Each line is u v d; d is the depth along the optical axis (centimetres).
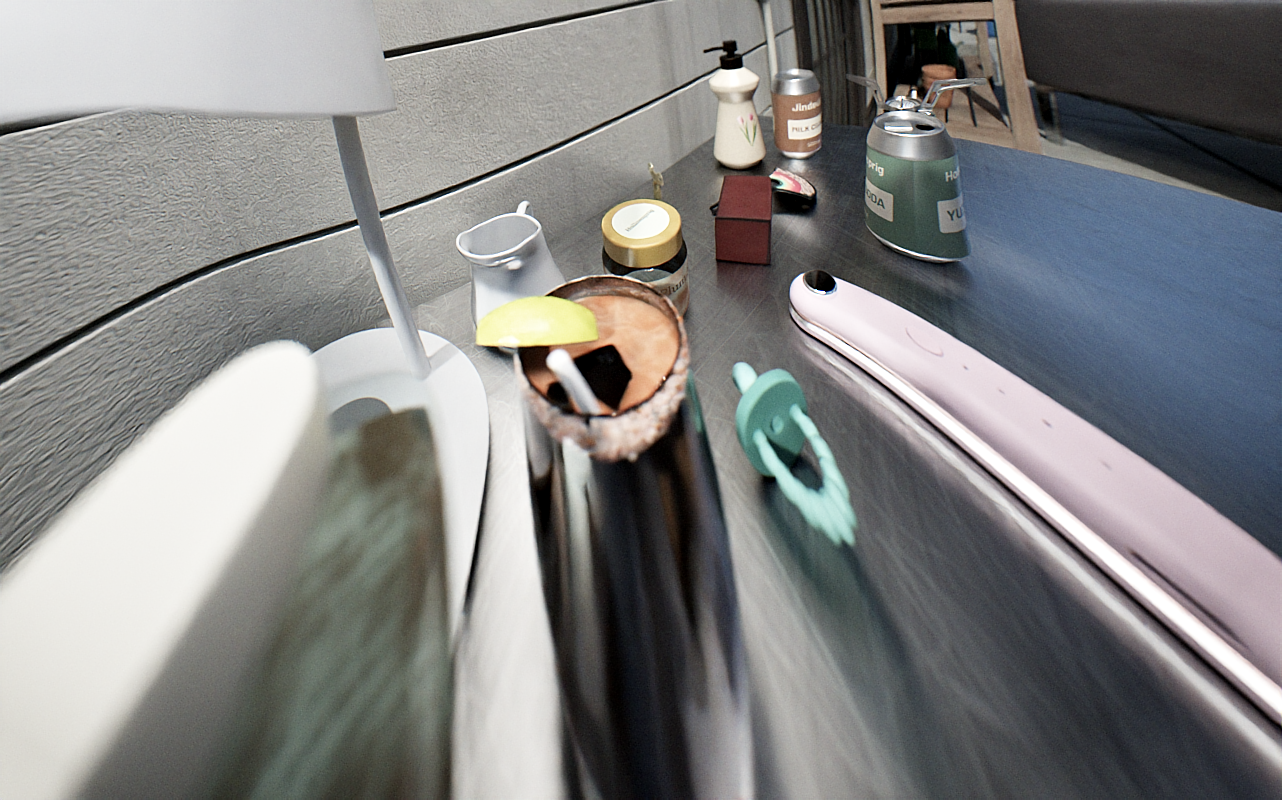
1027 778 10.7
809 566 12.1
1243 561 12.1
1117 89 103.4
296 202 25.7
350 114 11.7
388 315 28.2
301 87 10.1
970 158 30.2
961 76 152.4
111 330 18.7
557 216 40.2
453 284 32.3
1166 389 16.4
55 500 18.2
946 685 11.2
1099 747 11.1
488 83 37.1
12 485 17.7
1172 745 11.3
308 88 10.3
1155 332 18.1
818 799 10.3
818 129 39.9
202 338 20.5
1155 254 21.5
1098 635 12.0
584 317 13.5
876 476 13.5
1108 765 11.0
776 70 71.6
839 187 32.6
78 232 18.2
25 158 17.5
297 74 10.1
